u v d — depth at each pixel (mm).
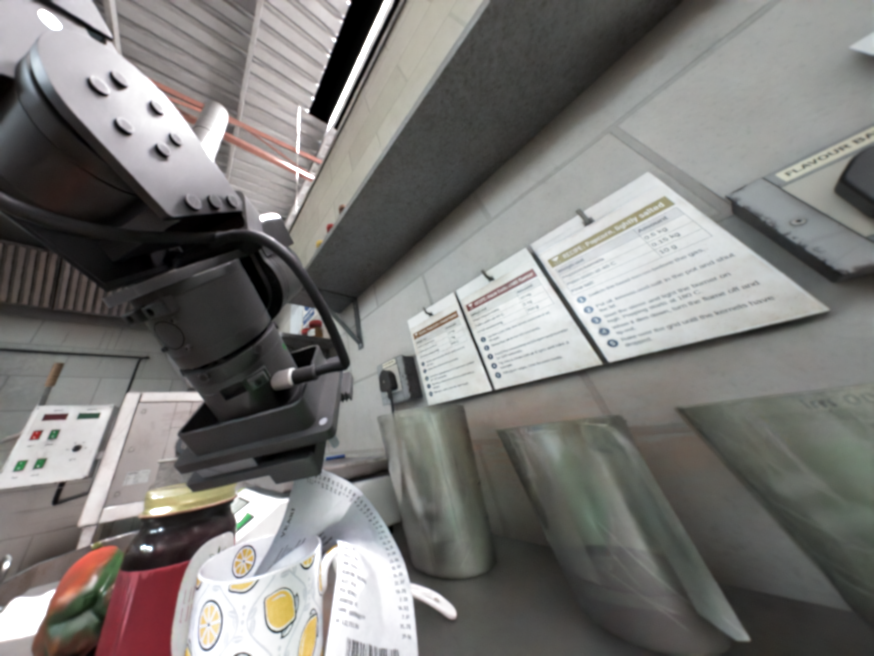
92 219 115
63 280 1586
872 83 215
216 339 121
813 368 212
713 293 250
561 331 351
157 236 109
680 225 278
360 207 556
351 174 1193
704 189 281
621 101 361
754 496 149
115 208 113
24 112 83
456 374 478
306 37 3392
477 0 672
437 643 189
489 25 326
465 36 333
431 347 543
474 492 305
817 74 237
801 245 205
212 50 3305
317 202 1590
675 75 319
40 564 660
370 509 202
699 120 294
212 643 123
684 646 155
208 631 126
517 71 372
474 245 524
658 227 291
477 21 321
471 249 529
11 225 1424
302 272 118
